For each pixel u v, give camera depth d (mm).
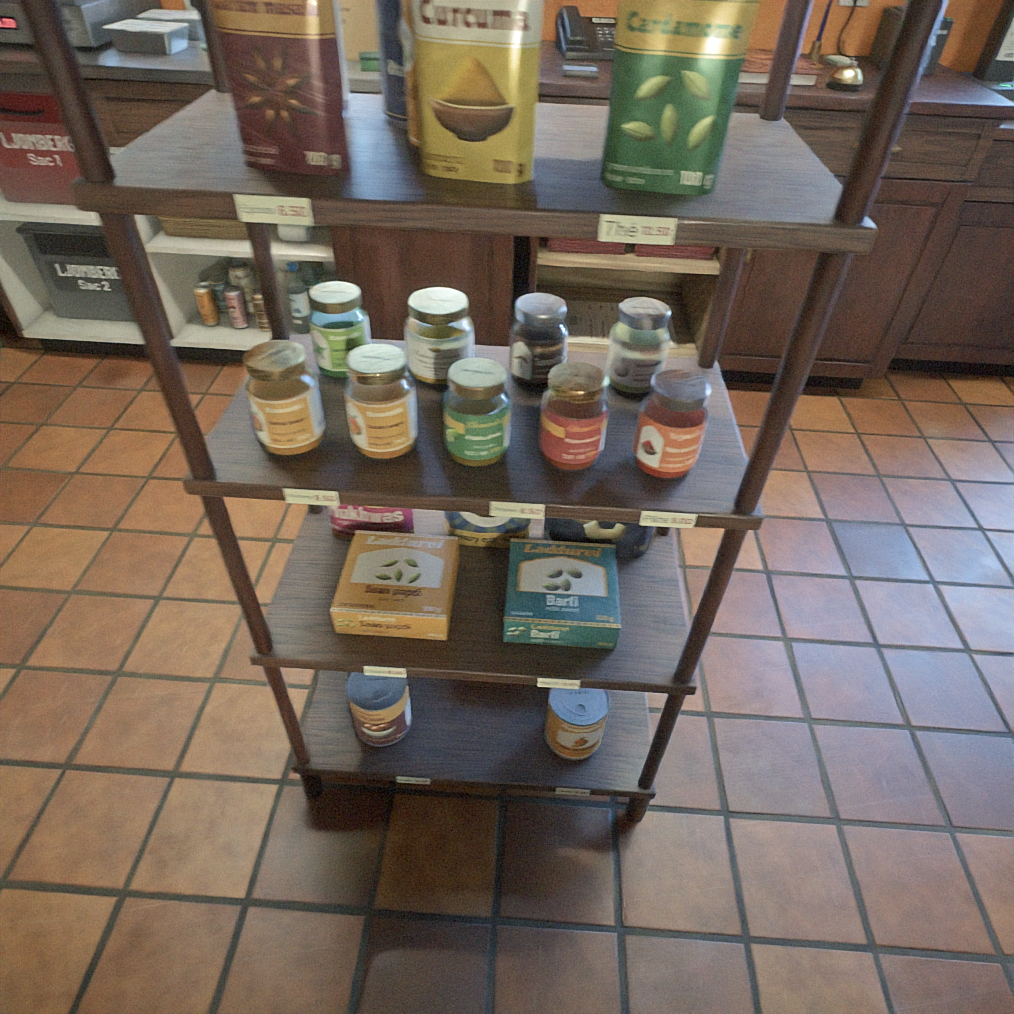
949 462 2049
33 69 1685
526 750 1215
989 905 1168
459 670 955
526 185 564
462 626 1009
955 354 2289
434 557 1038
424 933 1111
